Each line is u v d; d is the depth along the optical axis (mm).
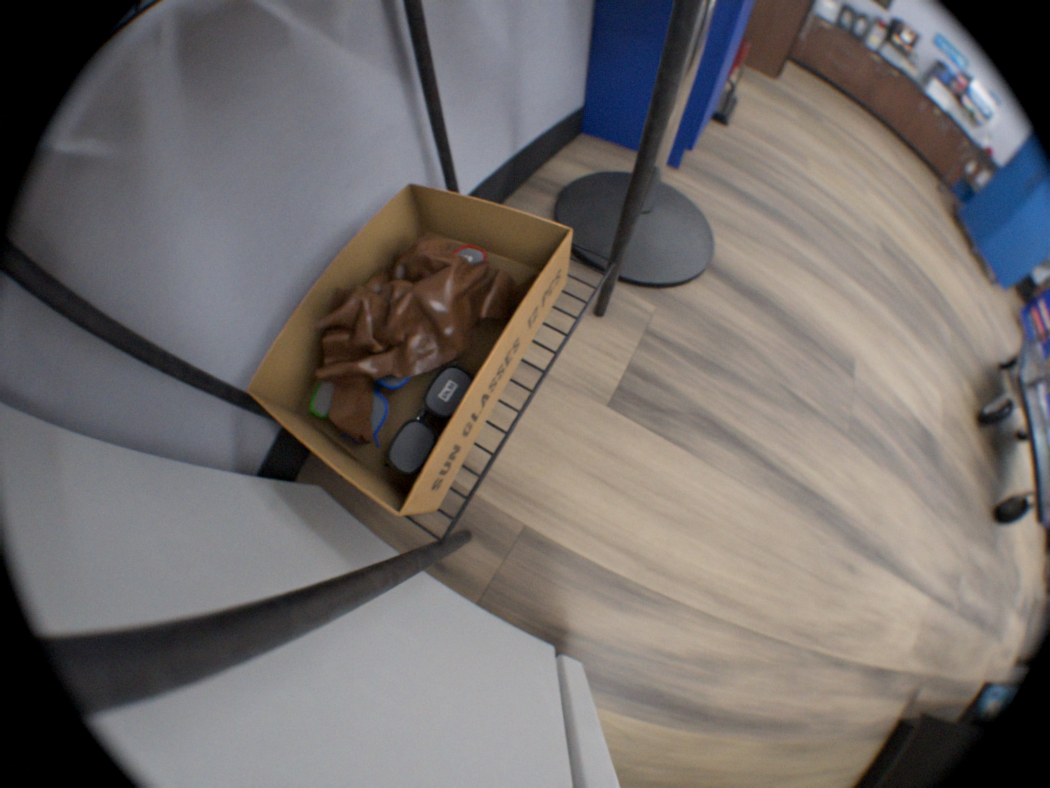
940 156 1286
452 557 464
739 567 454
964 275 829
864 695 311
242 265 251
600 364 563
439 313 336
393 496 285
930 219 966
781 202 747
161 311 175
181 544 127
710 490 497
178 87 72
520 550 470
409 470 322
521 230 367
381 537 469
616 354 569
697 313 600
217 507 200
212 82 98
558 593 449
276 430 413
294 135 216
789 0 667
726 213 704
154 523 114
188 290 199
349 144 286
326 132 248
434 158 430
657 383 554
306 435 282
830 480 495
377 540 423
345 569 287
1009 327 785
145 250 132
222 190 181
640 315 595
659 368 563
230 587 138
